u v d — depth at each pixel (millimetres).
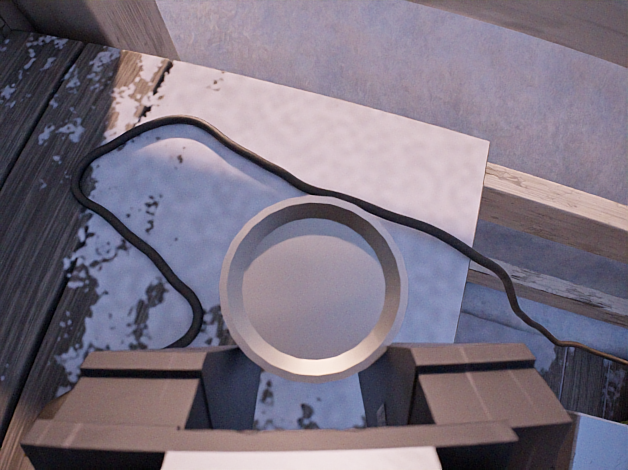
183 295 246
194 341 243
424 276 257
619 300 723
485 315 994
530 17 179
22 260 258
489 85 673
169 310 249
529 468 65
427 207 271
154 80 302
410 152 284
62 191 273
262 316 106
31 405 230
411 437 55
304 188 268
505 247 880
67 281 262
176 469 51
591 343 963
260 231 111
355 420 230
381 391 107
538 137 685
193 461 52
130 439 55
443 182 277
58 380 235
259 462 52
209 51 772
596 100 626
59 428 56
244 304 107
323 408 232
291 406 232
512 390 68
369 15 689
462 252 255
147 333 244
